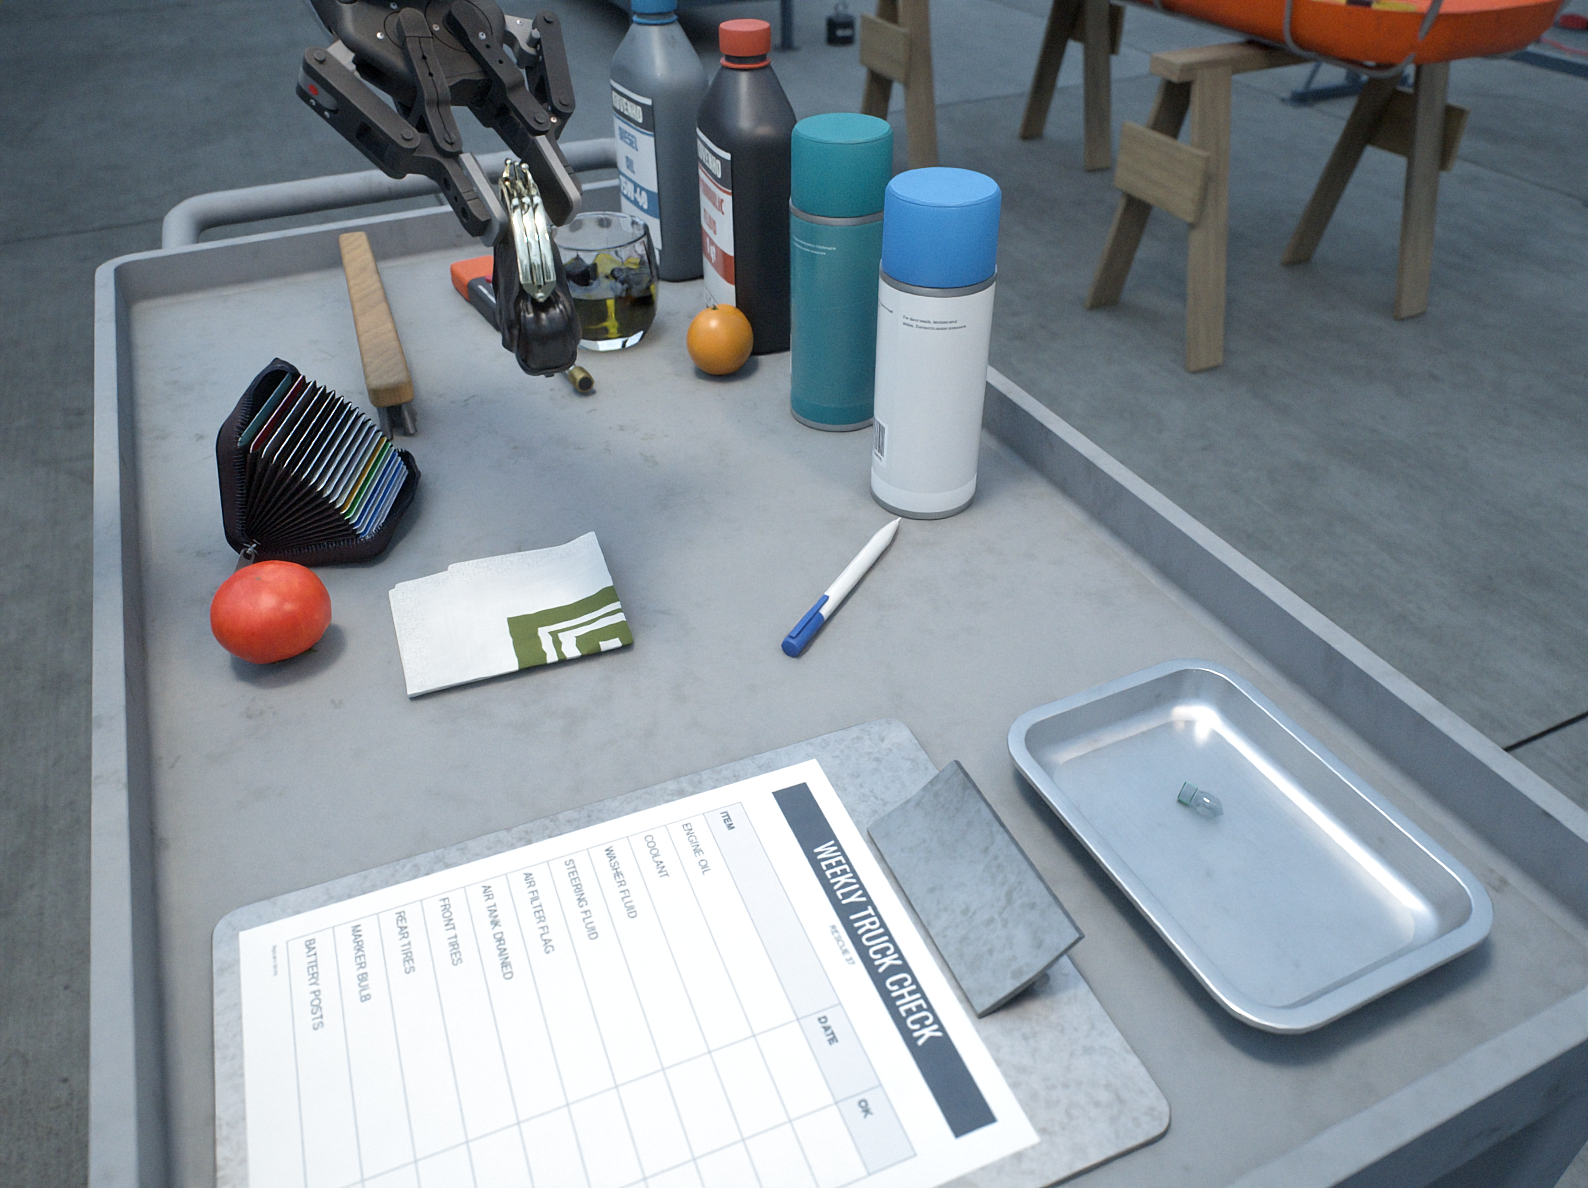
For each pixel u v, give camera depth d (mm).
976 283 660
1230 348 2719
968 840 505
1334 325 2813
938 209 631
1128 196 2660
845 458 803
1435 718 540
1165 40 5100
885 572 699
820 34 5235
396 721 601
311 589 619
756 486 776
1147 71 4689
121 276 989
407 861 524
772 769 567
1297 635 602
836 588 670
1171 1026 461
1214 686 591
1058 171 3725
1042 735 567
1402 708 552
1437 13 2083
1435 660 1844
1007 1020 459
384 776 570
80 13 5693
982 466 794
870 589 686
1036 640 648
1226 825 536
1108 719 582
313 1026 459
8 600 1992
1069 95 4421
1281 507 2190
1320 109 4251
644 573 700
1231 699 584
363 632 658
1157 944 491
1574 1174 1206
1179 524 666
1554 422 2436
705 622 663
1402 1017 463
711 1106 432
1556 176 3653
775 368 911
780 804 549
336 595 685
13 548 2114
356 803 556
